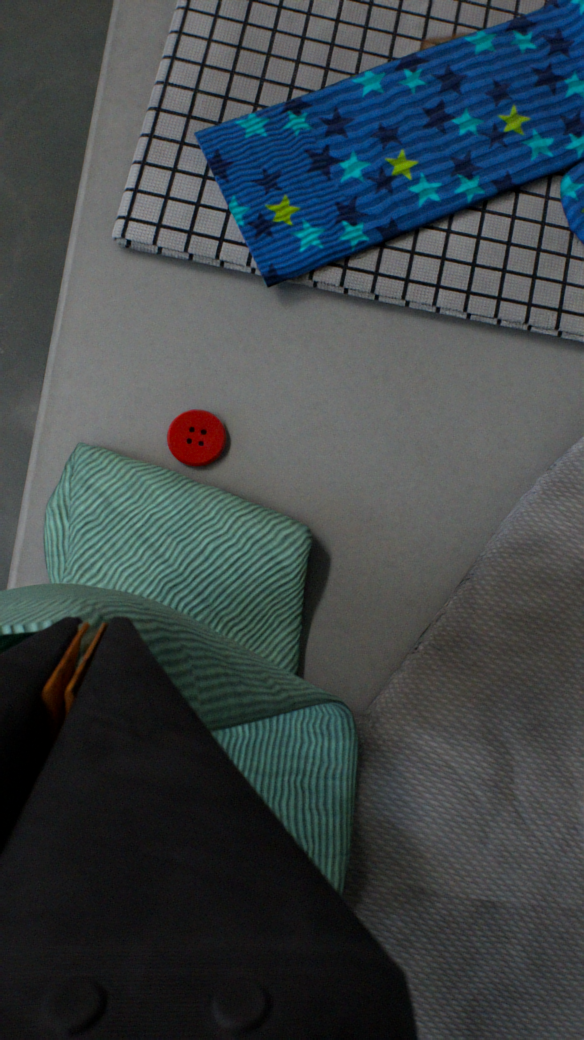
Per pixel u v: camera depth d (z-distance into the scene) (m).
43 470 0.291
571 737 0.275
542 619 0.285
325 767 0.265
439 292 0.307
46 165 1.281
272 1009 0.060
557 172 0.320
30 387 1.217
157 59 0.323
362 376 0.306
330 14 0.326
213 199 0.306
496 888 0.261
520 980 0.257
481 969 0.256
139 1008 0.060
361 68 0.322
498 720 0.275
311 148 0.308
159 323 0.304
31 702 0.109
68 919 0.068
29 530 0.287
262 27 0.322
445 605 0.291
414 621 0.292
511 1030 0.254
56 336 0.300
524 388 0.311
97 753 0.094
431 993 0.254
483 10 0.332
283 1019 0.059
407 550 0.296
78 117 1.300
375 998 0.062
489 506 0.302
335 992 0.062
